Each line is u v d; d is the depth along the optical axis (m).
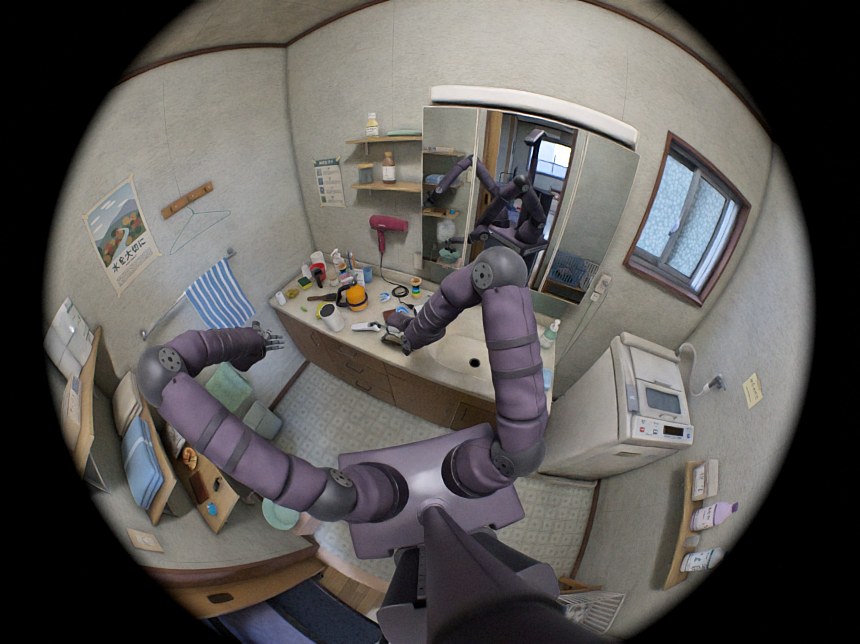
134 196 0.239
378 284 1.357
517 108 0.463
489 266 0.333
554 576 0.103
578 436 0.871
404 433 1.422
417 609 0.088
